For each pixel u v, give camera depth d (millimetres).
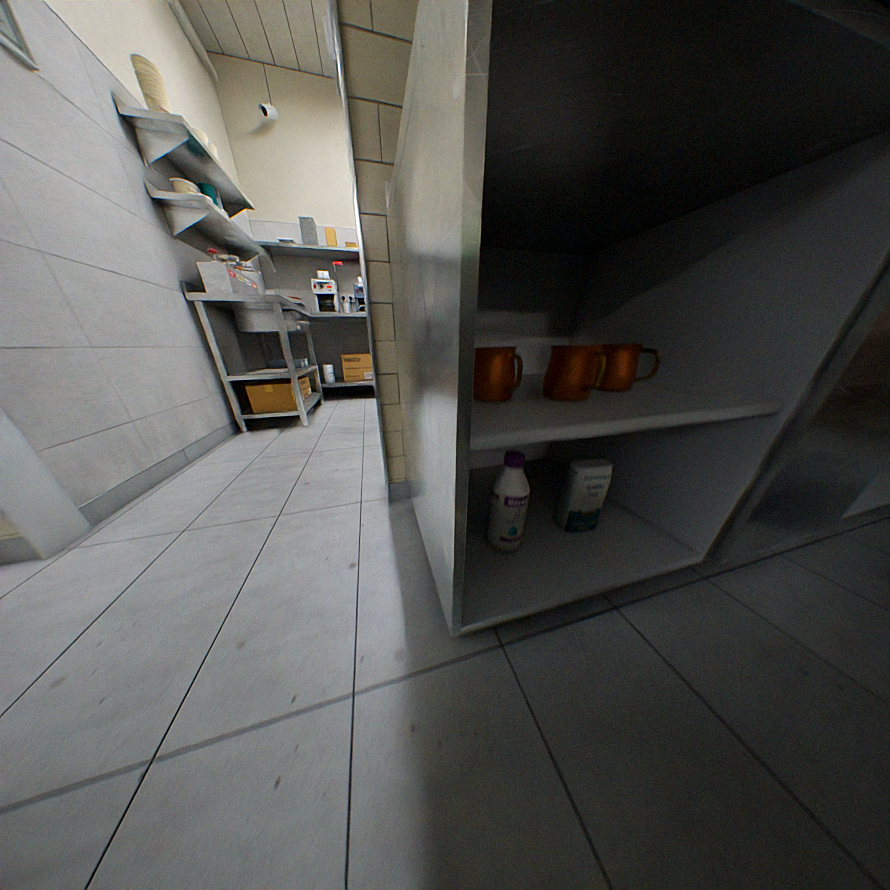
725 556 544
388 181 582
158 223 1306
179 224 1372
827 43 224
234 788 345
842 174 354
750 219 440
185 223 1377
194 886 282
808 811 321
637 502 695
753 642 499
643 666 465
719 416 395
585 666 467
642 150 346
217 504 973
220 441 1602
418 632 527
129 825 319
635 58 233
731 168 386
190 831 314
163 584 646
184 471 1243
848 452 497
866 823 311
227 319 1858
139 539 801
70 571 689
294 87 2199
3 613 582
